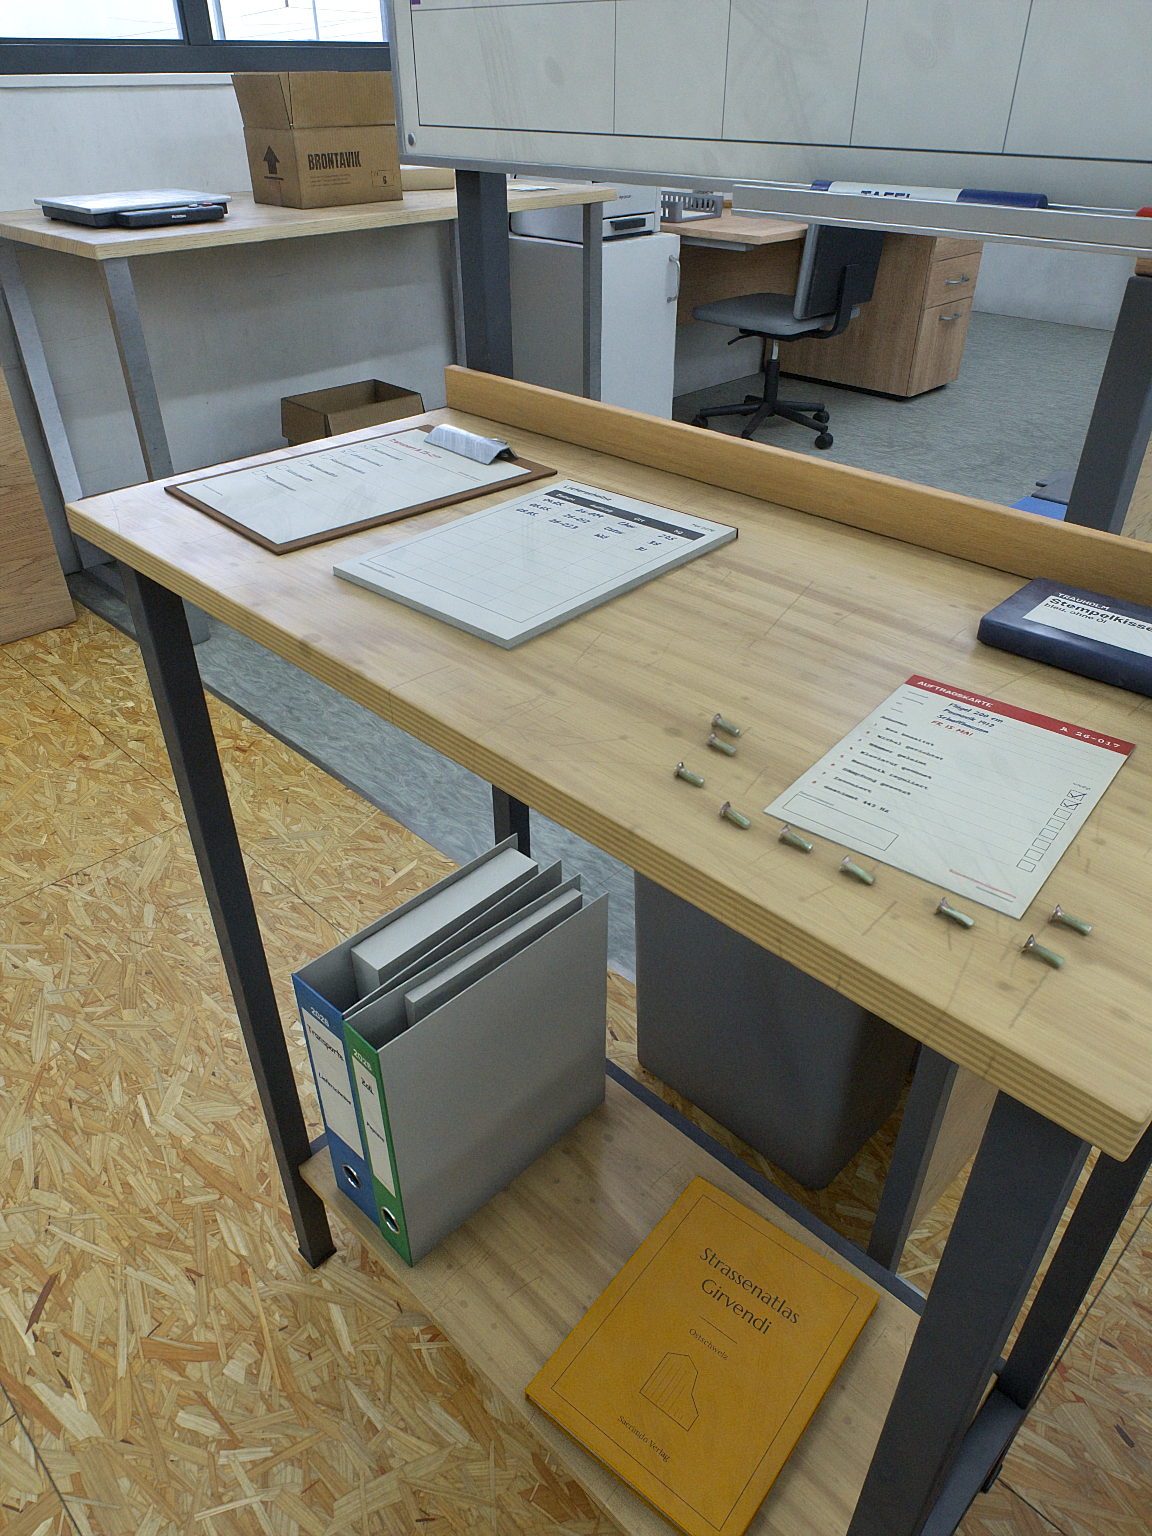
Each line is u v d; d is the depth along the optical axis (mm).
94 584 2886
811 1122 1256
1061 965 355
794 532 684
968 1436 932
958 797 435
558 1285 1030
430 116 810
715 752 466
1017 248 5745
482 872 1077
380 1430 1095
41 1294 1217
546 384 3543
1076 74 503
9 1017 1572
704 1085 1391
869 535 679
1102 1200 788
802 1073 1226
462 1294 1023
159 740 2217
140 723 2275
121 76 2546
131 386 2222
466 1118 1009
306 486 750
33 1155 1373
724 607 590
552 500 718
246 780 2092
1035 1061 322
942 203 523
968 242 4207
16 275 2507
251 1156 1371
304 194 2479
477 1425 1099
